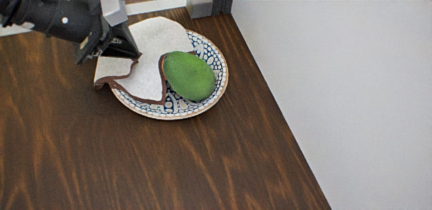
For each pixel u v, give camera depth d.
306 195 0.784
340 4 0.635
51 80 0.859
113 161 0.783
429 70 0.511
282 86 0.847
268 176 0.796
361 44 0.611
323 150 0.759
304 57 0.753
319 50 0.707
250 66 0.925
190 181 0.777
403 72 0.549
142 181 0.768
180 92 0.815
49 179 0.754
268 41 0.861
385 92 0.586
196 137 0.824
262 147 0.826
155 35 0.896
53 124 0.809
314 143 0.782
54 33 0.706
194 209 0.751
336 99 0.692
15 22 0.684
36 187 0.744
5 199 0.729
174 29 0.901
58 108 0.828
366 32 0.596
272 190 0.783
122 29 0.737
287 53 0.803
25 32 0.915
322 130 0.749
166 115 0.805
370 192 0.662
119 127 0.819
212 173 0.789
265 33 0.866
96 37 0.702
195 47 0.914
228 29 0.973
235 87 0.893
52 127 0.806
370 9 0.580
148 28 0.902
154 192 0.760
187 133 0.826
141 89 0.847
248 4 0.908
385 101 0.590
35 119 0.811
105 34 0.711
